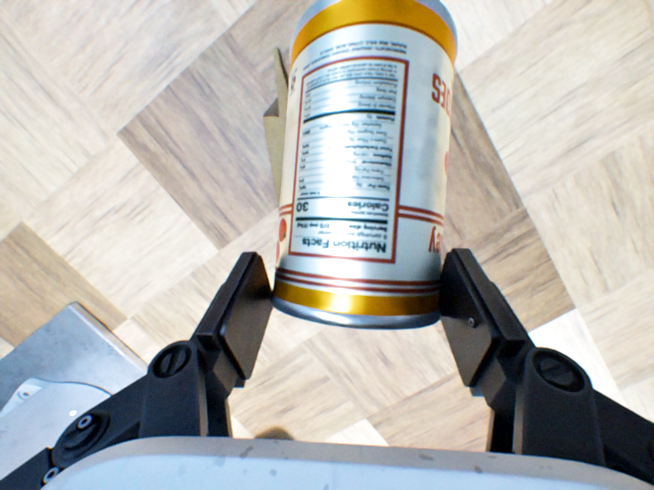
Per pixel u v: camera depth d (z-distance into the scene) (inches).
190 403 2.25
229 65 9.76
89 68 9.84
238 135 10.46
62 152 10.72
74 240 11.81
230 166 10.81
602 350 13.25
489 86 9.88
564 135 10.35
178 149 10.64
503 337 2.47
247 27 9.41
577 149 10.50
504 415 2.67
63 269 12.23
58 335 12.76
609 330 12.91
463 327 3.19
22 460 10.70
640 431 2.05
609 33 9.38
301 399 14.37
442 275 3.91
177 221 11.51
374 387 14.08
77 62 9.79
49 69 9.86
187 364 2.55
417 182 3.20
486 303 2.78
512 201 11.12
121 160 10.78
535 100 10.00
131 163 10.81
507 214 11.29
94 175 10.97
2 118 10.37
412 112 3.16
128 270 12.22
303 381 14.01
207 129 10.41
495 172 10.78
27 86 10.04
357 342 13.26
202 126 10.38
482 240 11.63
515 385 2.39
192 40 9.54
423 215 3.26
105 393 13.67
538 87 9.88
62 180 11.04
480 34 9.41
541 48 9.52
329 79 3.25
